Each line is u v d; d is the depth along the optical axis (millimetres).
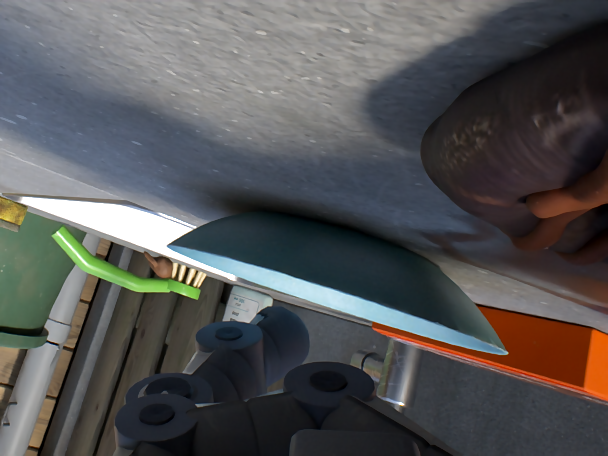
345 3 75
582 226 90
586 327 243
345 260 192
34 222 1130
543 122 62
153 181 257
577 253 94
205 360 169
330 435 76
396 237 201
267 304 929
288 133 133
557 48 63
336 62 92
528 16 66
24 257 1121
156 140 181
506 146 68
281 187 186
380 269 192
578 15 63
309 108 114
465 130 75
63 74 147
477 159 74
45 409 1759
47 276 1185
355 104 105
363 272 189
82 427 1629
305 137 131
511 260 178
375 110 104
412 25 75
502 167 71
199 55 107
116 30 109
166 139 176
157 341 1466
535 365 254
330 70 95
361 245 201
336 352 862
